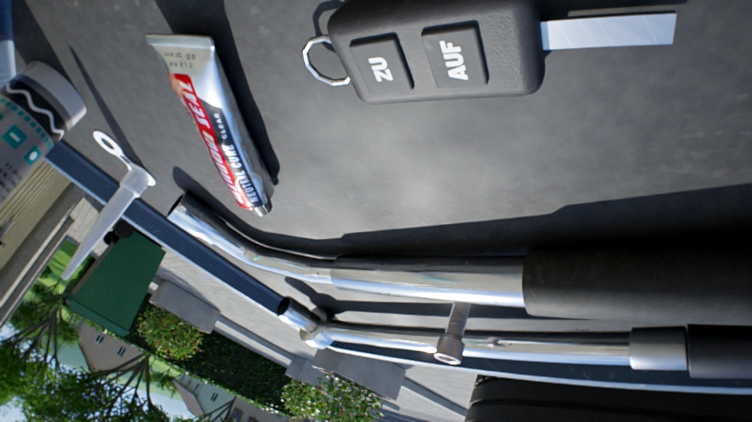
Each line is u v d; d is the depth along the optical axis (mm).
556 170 137
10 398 20417
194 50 134
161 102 192
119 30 155
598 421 344
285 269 283
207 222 277
